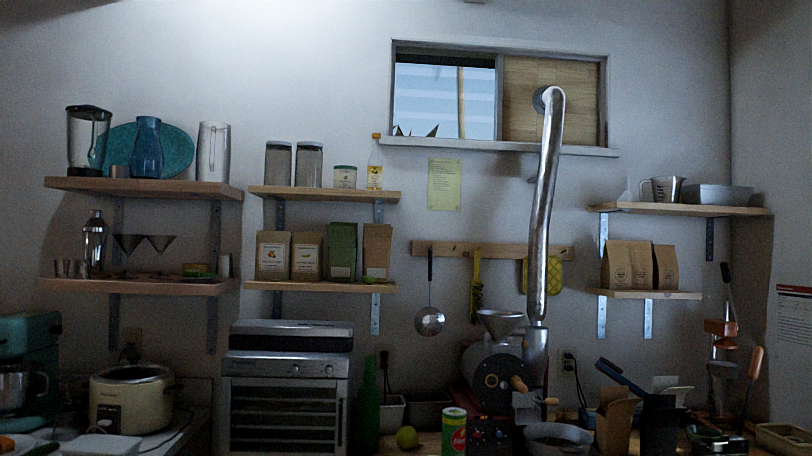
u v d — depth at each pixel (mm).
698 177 2014
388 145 1909
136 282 1530
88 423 1555
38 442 1387
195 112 1860
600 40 1997
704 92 2028
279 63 1891
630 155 1992
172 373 1610
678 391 1622
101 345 1807
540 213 1766
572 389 1944
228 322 1847
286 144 1732
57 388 1687
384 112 1918
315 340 1474
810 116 1630
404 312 1901
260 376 1393
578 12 1993
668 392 1620
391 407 1652
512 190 1948
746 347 1899
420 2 1942
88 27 1836
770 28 1812
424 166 1924
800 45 1671
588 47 1992
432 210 1921
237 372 1375
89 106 1562
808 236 1629
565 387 1942
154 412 1501
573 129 2028
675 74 2019
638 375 1968
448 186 1927
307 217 1882
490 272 1932
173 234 1841
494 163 1946
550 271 1922
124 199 1830
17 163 1801
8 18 1812
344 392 1397
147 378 1500
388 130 1916
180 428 1563
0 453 1275
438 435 1660
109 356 1808
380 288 1657
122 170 1608
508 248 1924
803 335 1629
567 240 1960
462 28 1952
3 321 1449
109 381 1455
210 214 1854
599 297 1959
